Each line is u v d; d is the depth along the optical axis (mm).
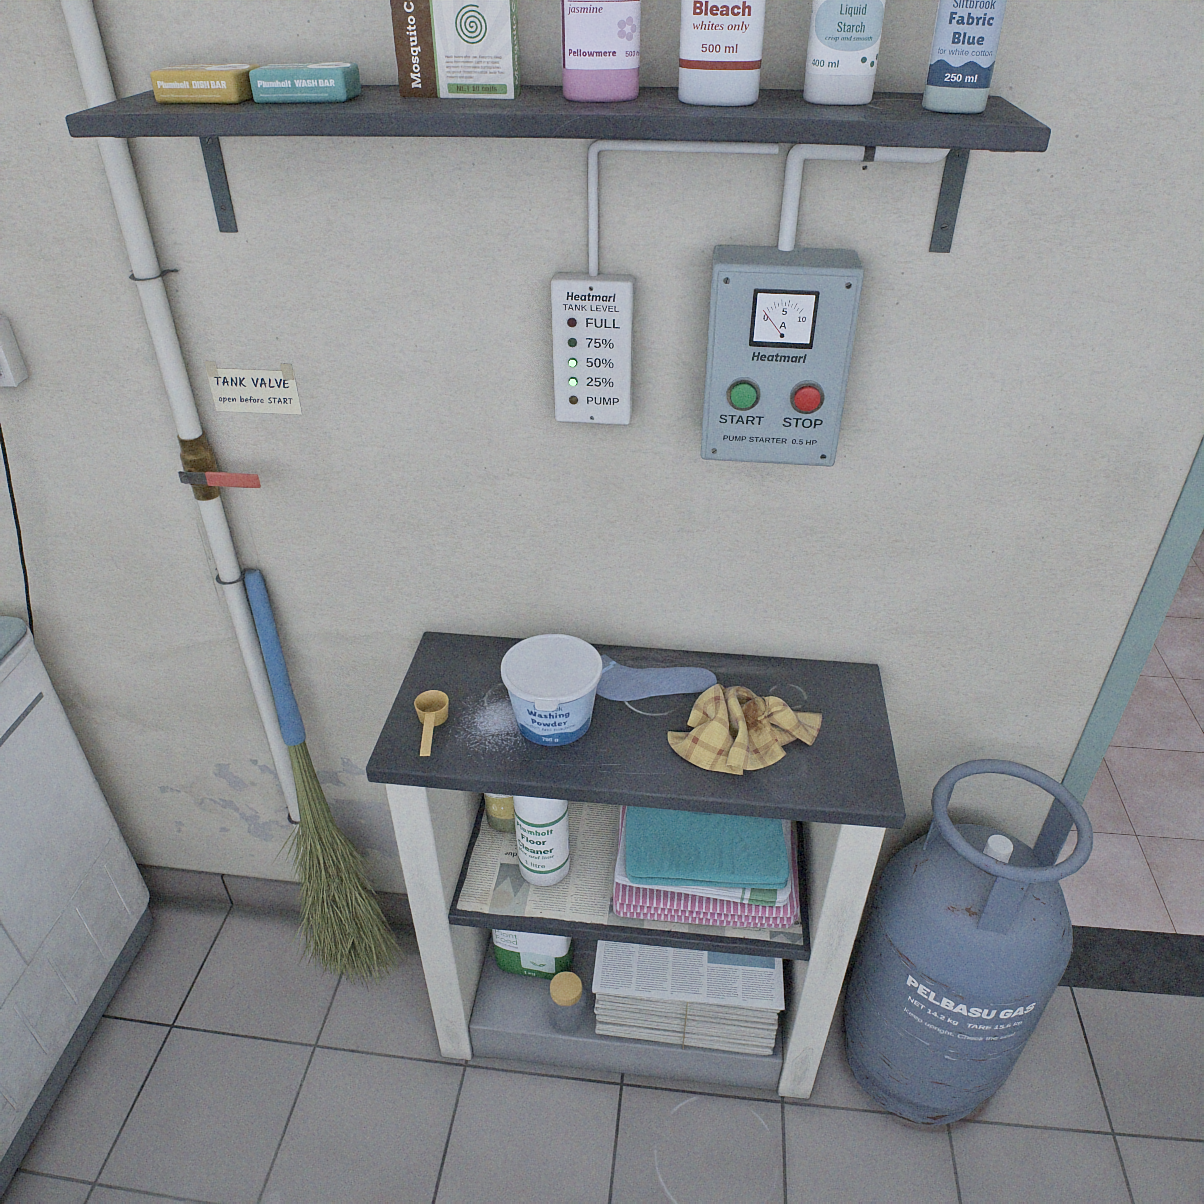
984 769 1445
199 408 1337
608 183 1092
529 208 1119
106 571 1541
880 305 1136
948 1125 1666
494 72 939
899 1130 1661
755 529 1344
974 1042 1457
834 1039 1803
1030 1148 1630
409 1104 1706
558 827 1475
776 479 1293
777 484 1297
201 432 1334
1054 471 1235
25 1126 1598
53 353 1312
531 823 1456
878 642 1435
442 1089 1729
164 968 1929
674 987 1590
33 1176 1592
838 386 1112
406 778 1283
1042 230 1062
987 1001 1389
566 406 1228
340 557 1464
